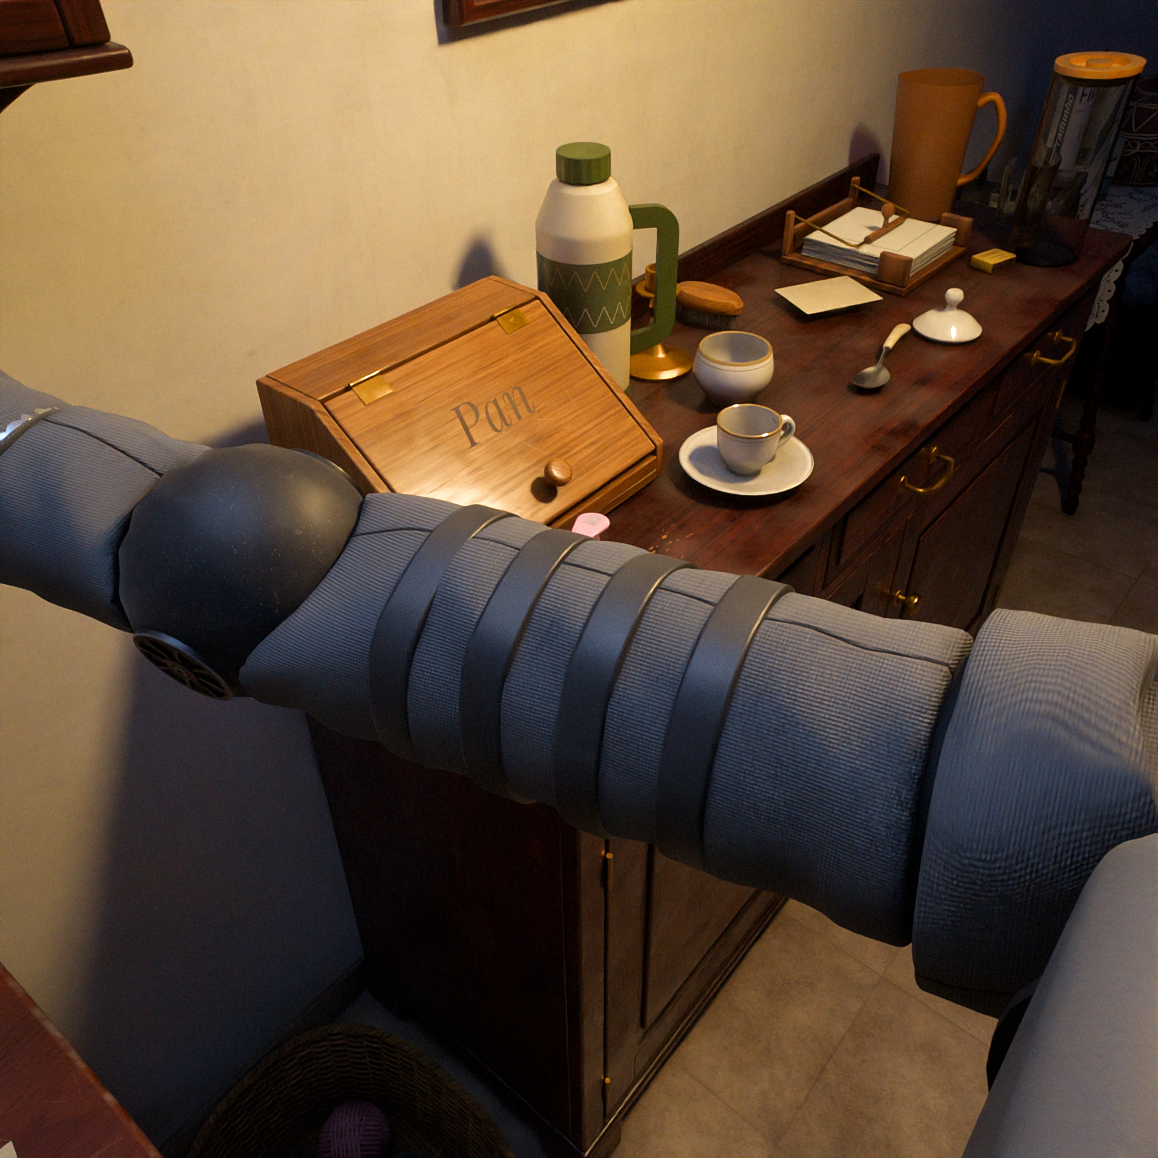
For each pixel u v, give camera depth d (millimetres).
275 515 367
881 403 1179
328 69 904
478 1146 1281
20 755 932
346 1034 1330
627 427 1017
